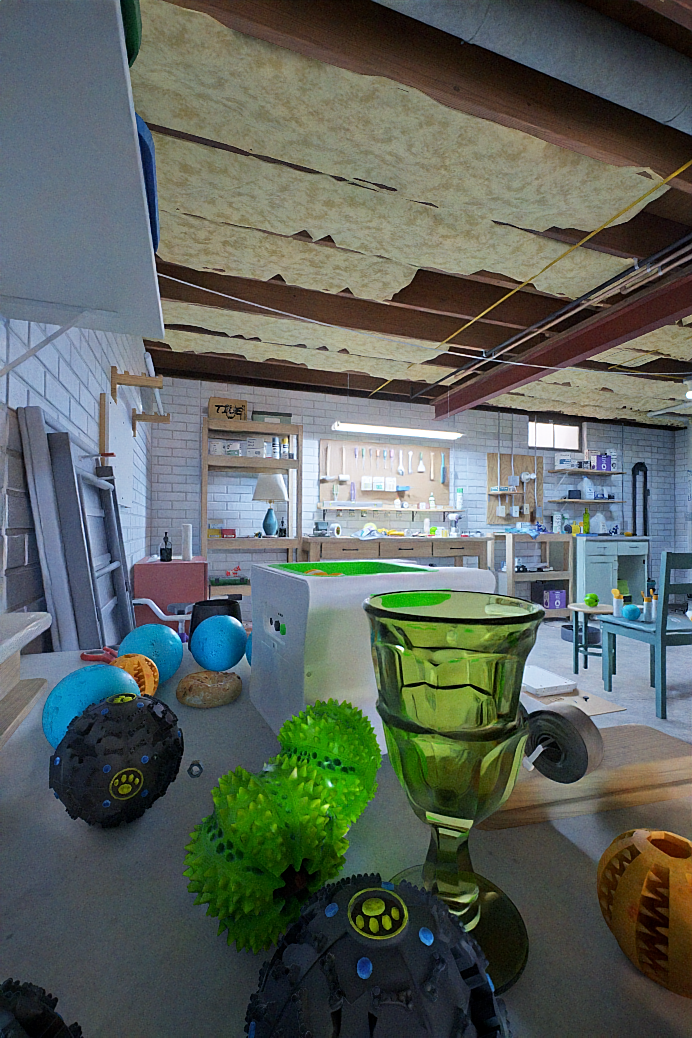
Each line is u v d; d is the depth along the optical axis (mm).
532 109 1486
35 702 593
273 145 1581
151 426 3849
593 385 4089
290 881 241
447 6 1167
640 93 1396
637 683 2851
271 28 1203
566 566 4819
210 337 3174
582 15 1243
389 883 185
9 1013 139
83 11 328
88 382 1498
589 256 2210
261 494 3771
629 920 229
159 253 2192
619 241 2157
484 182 1698
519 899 289
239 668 754
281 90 1364
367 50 1294
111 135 433
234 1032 212
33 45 352
